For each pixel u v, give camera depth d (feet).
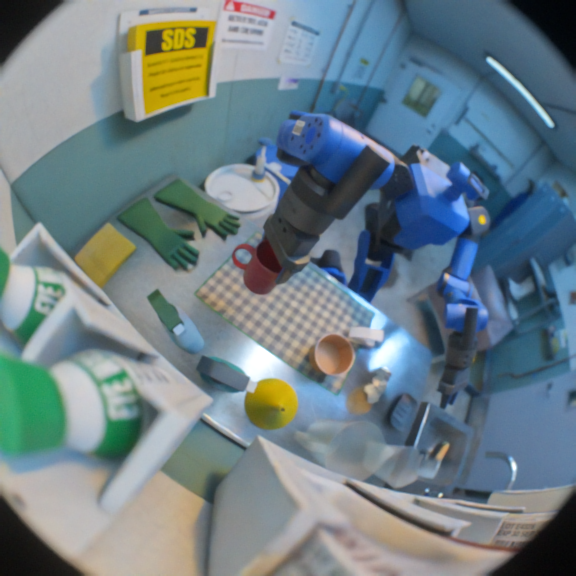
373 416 1.729
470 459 3.301
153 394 0.250
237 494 0.338
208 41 1.161
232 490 0.377
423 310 6.265
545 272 4.308
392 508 0.343
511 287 5.467
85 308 0.282
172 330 0.957
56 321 0.235
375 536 0.228
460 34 2.017
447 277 2.012
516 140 5.159
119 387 0.263
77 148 1.098
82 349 0.323
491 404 4.039
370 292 3.186
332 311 2.160
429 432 2.176
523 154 5.317
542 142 3.813
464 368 1.288
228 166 3.315
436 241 2.022
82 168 1.291
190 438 0.822
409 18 3.084
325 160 0.714
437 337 5.911
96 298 0.620
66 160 1.060
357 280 3.083
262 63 2.190
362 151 0.632
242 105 2.686
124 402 0.254
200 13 0.854
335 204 0.781
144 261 1.888
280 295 2.100
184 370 1.557
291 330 1.961
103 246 1.786
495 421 3.460
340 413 1.689
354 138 0.667
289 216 0.966
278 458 0.430
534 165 5.107
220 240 2.227
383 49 4.431
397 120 9.168
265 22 1.456
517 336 4.796
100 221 1.909
